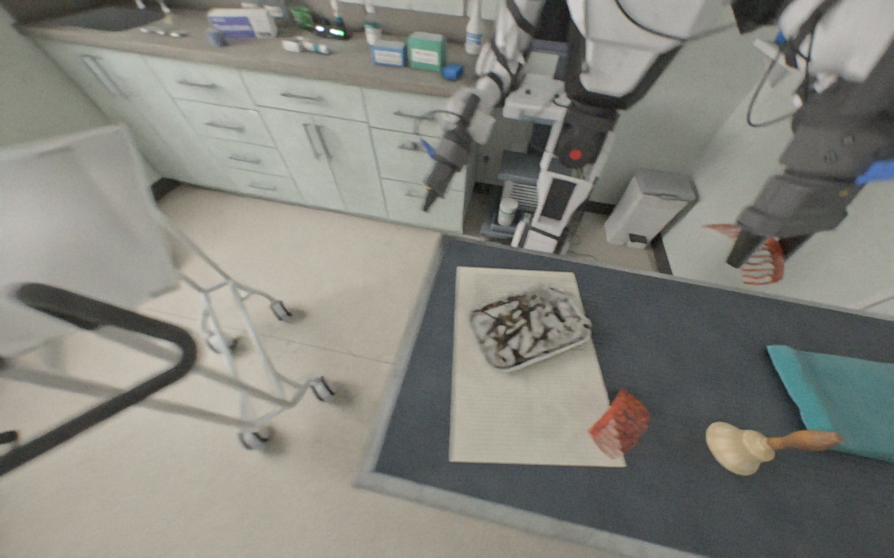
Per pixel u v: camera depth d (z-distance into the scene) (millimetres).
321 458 1128
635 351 582
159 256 554
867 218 853
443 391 516
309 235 1834
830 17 426
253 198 2017
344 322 1483
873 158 284
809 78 455
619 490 442
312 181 1692
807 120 313
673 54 571
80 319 418
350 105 1271
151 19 1487
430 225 1792
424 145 697
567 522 420
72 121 1501
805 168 316
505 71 771
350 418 1218
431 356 554
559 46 1209
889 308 770
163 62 1286
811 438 373
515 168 1496
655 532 414
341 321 1486
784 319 648
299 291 1581
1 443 1090
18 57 1303
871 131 275
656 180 1595
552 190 909
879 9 254
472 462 454
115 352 1332
